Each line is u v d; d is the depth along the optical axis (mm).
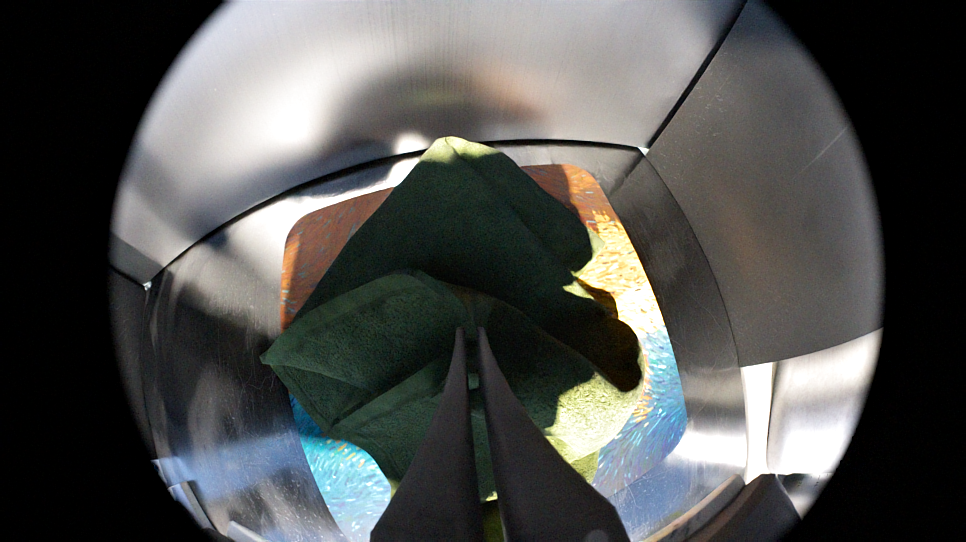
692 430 131
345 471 96
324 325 91
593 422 79
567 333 140
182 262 111
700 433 129
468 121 175
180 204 73
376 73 105
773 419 124
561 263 145
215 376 91
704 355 158
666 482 112
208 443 59
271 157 119
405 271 100
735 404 141
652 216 206
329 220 157
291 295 132
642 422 131
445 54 109
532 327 99
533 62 128
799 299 85
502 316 105
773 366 165
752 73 58
